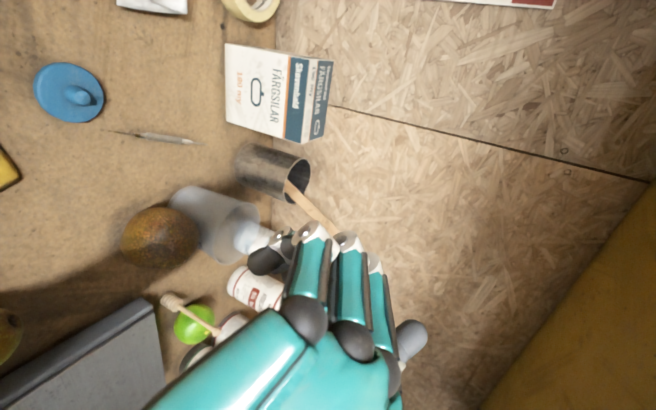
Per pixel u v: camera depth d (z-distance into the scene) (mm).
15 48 229
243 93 404
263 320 53
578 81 322
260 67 377
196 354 539
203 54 369
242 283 570
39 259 292
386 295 87
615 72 306
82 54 266
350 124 471
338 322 64
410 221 490
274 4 409
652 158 319
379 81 423
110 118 303
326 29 429
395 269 544
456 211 446
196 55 361
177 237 321
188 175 413
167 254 320
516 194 397
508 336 489
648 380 229
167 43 327
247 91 400
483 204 423
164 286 446
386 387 63
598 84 316
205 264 509
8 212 259
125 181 339
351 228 555
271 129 404
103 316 375
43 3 234
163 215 323
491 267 455
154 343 409
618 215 353
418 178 453
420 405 665
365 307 69
